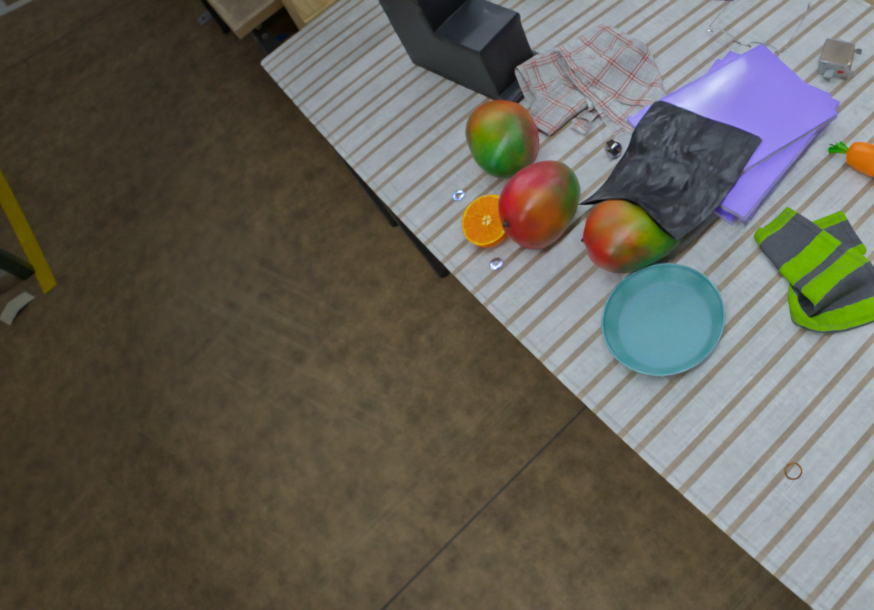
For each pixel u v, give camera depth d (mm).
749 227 972
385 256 1899
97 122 2206
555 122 1041
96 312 1834
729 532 796
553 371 884
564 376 881
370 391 1723
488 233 942
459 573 1526
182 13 2464
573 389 873
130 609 1446
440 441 1666
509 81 1065
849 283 910
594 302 925
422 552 1545
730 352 893
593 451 1656
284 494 1598
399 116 1078
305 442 1660
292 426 1679
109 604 1450
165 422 1676
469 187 1011
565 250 960
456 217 988
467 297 1839
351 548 1544
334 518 1575
